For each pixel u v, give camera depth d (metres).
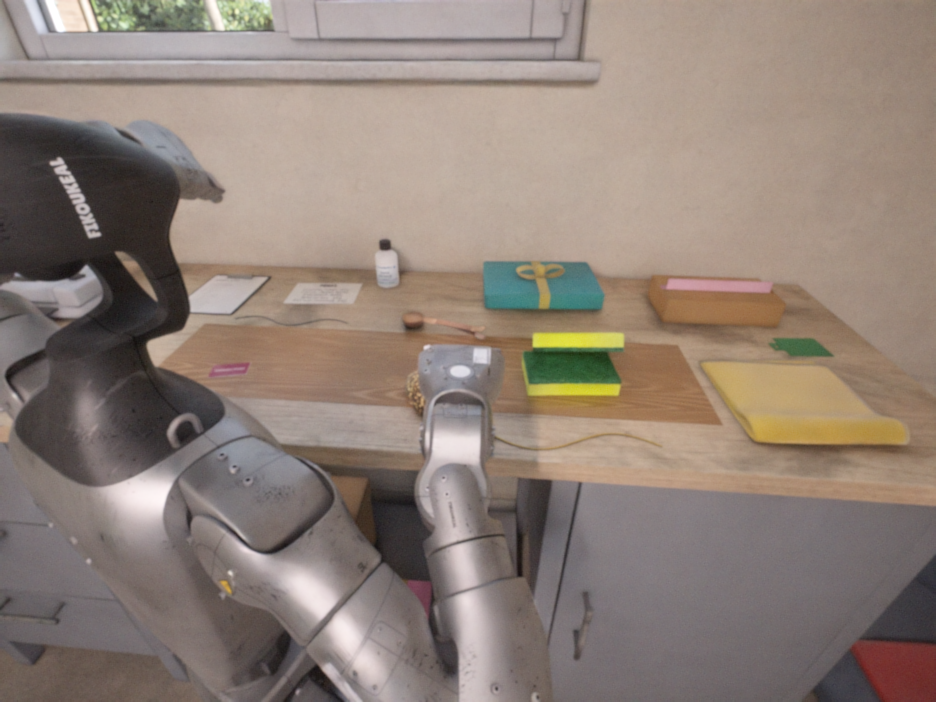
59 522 0.339
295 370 0.781
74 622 1.066
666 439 0.643
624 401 0.712
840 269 1.048
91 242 0.254
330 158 1.018
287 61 0.936
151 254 0.284
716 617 0.827
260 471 0.306
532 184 1.009
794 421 0.633
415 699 0.261
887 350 1.144
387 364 0.796
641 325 0.908
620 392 0.730
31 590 1.002
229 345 0.847
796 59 0.850
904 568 0.711
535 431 0.657
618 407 0.700
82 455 0.297
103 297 0.349
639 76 0.886
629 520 0.710
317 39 0.965
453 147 0.984
